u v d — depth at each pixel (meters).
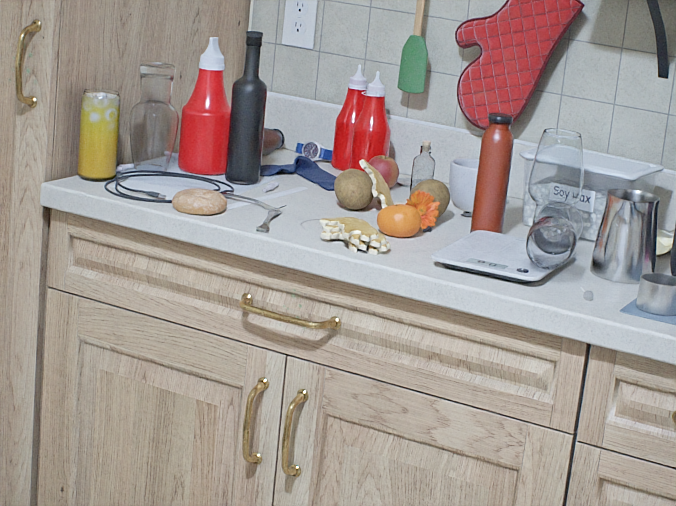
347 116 2.858
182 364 2.516
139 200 2.500
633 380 2.138
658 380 2.119
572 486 2.213
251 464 2.485
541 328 2.160
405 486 2.352
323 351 2.378
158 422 2.564
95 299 2.580
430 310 2.273
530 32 2.681
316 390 2.397
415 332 2.300
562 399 2.196
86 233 2.563
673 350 2.071
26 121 2.582
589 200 2.521
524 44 2.690
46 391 2.673
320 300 2.368
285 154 2.981
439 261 2.273
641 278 2.167
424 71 2.801
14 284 2.663
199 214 2.455
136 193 2.550
